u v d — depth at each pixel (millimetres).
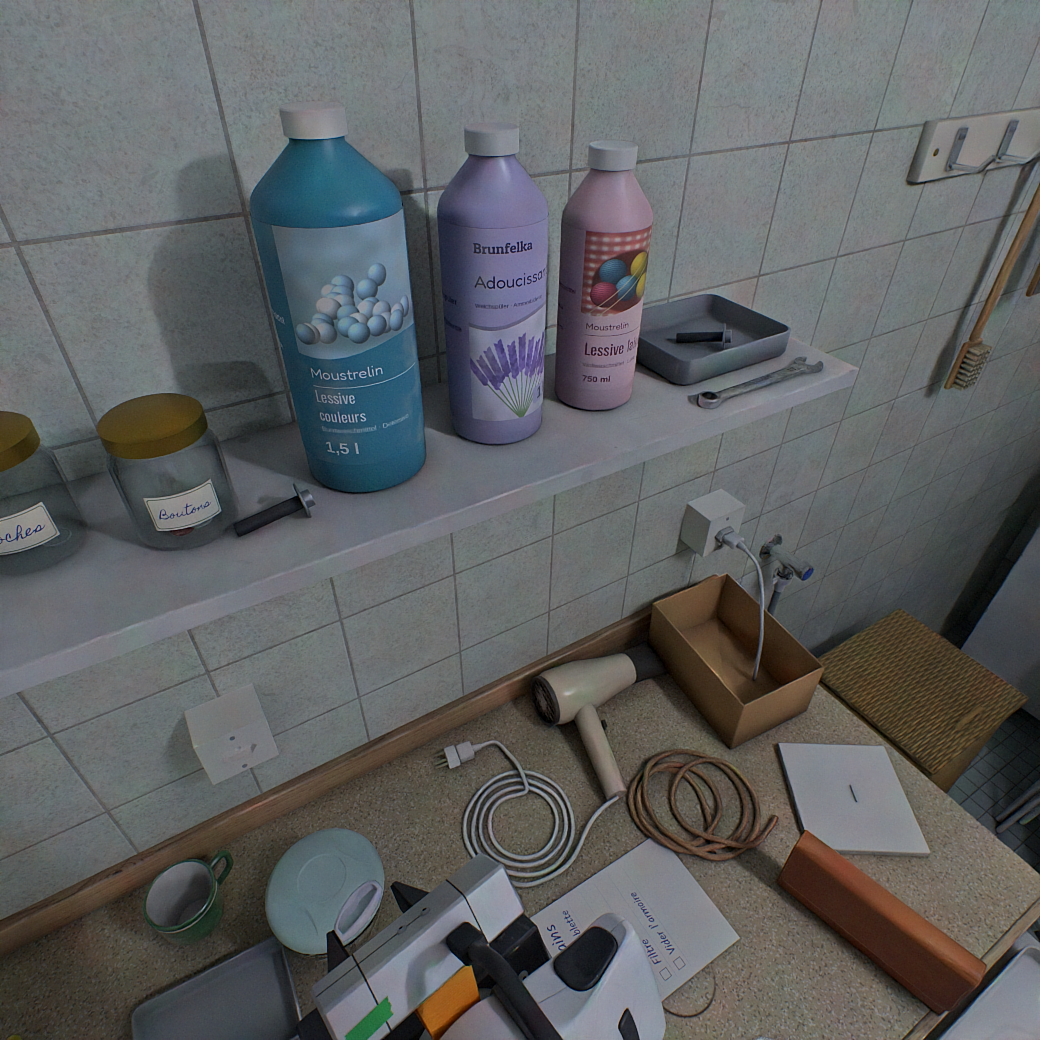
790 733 1016
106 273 482
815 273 904
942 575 1973
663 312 777
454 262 498
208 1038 716
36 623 423
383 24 488
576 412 636
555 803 927
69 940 791
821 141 779
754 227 797
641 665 1054
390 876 850
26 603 436
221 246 511
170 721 737
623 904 822
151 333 518
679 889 836
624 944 307
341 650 817
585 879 849
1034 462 1851
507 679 1030
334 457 510
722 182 734
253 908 820
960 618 2372
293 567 465
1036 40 883
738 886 844
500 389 552
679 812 918
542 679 990
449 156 564
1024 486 1923
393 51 501
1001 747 2013
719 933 798
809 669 1000
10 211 436
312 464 532
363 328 449
